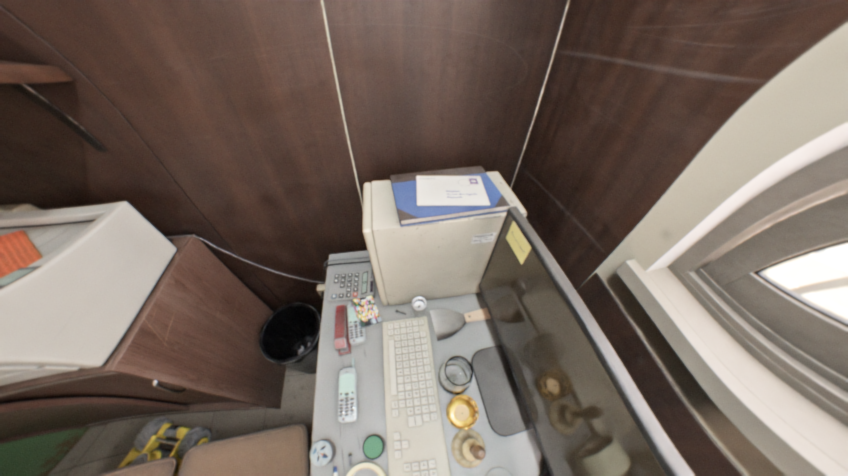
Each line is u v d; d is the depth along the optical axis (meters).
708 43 0.247
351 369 0.598
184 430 0.913
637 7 0.315
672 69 0.288
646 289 0.361
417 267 0.607
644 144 0.353
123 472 0.503
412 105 0.576
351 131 0.600
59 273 0.389
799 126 0.201
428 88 0.551
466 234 0.539
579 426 0.308
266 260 0.912
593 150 0.463
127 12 0.346
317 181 0.692
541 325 0.392
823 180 0.220
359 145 0.632
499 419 0.527
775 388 0.250
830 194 0.233
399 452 0.478
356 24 0.433
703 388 0.275
